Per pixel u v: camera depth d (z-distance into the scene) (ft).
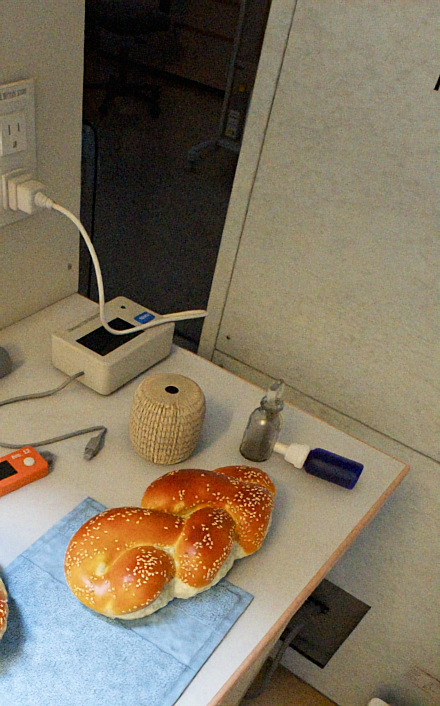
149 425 1.860
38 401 2.152
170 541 1.609
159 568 1.518
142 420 1.867
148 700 1.461
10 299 2.348
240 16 9.231
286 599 1.694
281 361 2.816
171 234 8.958
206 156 11.016
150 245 8.690
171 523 1.616
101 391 2.168
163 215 9.340
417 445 2.626
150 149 11.021
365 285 2.365
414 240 2.162
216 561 1.571
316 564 1.782
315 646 4.133
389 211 2.158
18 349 2.338
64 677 1.482
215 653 1.570
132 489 1.916
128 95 12.864
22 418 2.088
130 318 2.261
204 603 1.650
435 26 1.791
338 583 3.447
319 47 2.004
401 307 2.327
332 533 1.863
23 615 1.583
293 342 2.716
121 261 8.331
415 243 2.165
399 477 2.049
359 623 3.532
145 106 12.501
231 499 1.681
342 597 3.673
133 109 12.326
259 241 2.537
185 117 12.263
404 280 2.262
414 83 1.901
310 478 2.010
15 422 2.072
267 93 2.186
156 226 9.085
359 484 2.010
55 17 1.823
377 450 2.125
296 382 2.831
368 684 3.813
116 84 12.158
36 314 2.500
